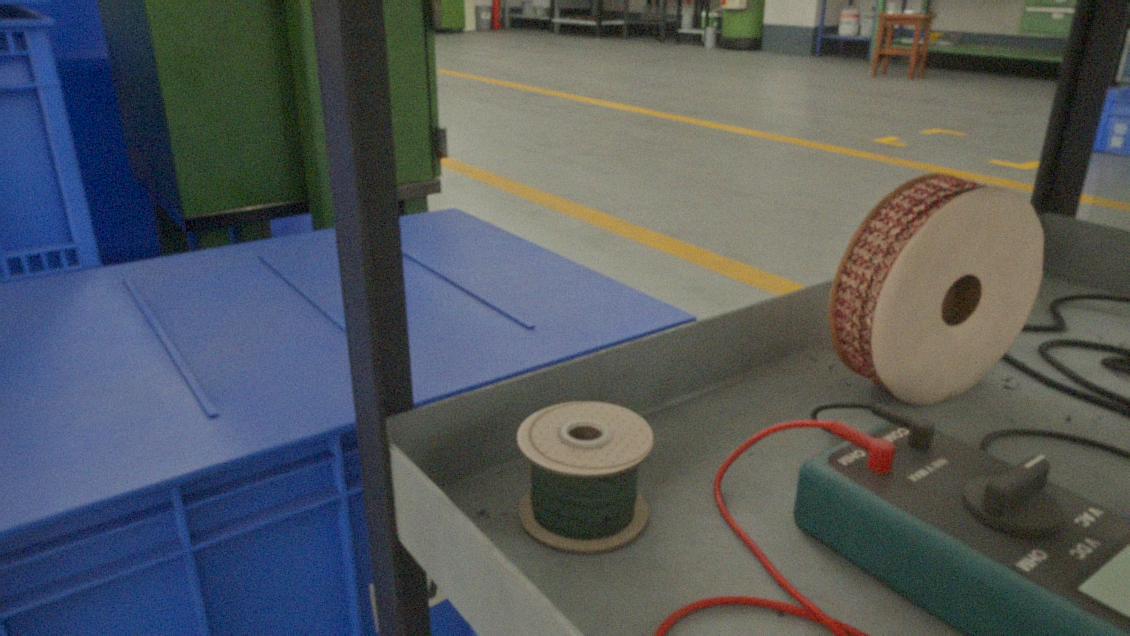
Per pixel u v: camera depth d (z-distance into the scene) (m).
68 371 0.573
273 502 0.518
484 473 0.443
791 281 2.060
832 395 0.529
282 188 0.972
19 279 0.755
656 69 6.557
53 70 0.721
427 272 0.765
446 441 0.423
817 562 0.379
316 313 0.672
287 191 0.977
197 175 0.912
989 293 0.504
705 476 0.443
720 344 0.530
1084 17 0.680
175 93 0.873
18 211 0.750
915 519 0.345
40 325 0.646
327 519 0.546
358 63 0.337
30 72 0.722
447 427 0.420
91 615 0.472
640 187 2.953
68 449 0.480
